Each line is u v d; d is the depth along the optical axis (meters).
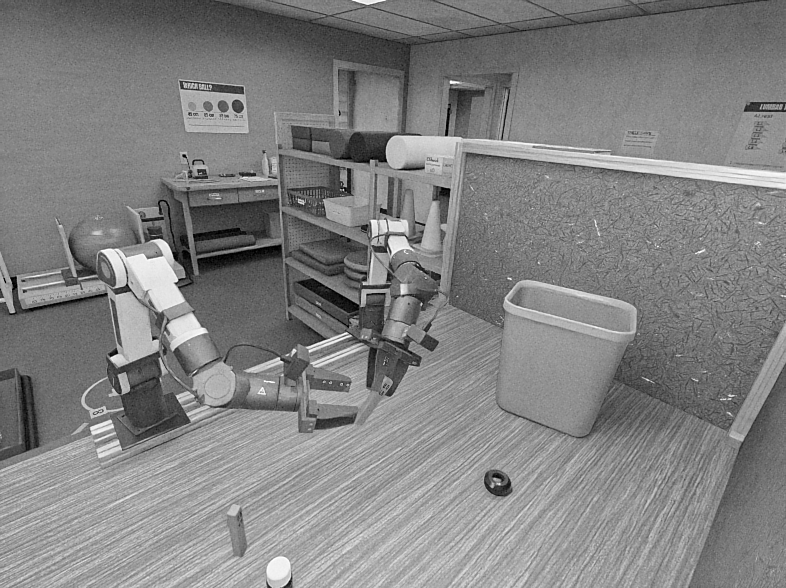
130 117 3.534
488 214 1.333
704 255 0.922
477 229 1.381
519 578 0.630
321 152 2.384
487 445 0.887
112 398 2.180
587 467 0.844
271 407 0.627
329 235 3.159
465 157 1.342
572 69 3.882
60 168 3.333
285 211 2.712
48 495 0.720
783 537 0.270
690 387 1.008
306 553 0.649
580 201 1.100
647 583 0.633
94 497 0.721
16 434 1.850
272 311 3.233
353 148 2.041
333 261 2.643
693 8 3.113
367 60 4.923
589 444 0.906
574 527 0.715
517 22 3.812
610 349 0.801
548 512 0.740
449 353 1.233
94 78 3.288
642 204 0.991
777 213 0.815
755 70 2.956
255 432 0.888
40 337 2.703
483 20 3.827
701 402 0.997
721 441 0.937
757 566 0.298
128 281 0.628
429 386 1.074
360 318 1.260
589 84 3.802
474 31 4.301
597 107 3.798
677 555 0.677
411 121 5.581
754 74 2.965
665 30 3.288
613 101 3.687
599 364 0.821
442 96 5.094
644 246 1.009
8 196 3.178
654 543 0.695
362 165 1.988
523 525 0.714
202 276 3.834
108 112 3.421
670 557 0.673
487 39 4.460
